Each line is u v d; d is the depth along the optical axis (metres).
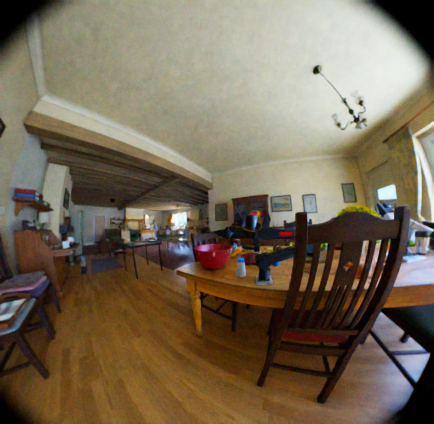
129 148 1.503
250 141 2.113
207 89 0.927
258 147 2.303
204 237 1.226
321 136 1.362
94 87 0.464
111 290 1.263
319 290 0.236
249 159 2.920
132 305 1.060
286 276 0.501
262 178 3.110
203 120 1.547
